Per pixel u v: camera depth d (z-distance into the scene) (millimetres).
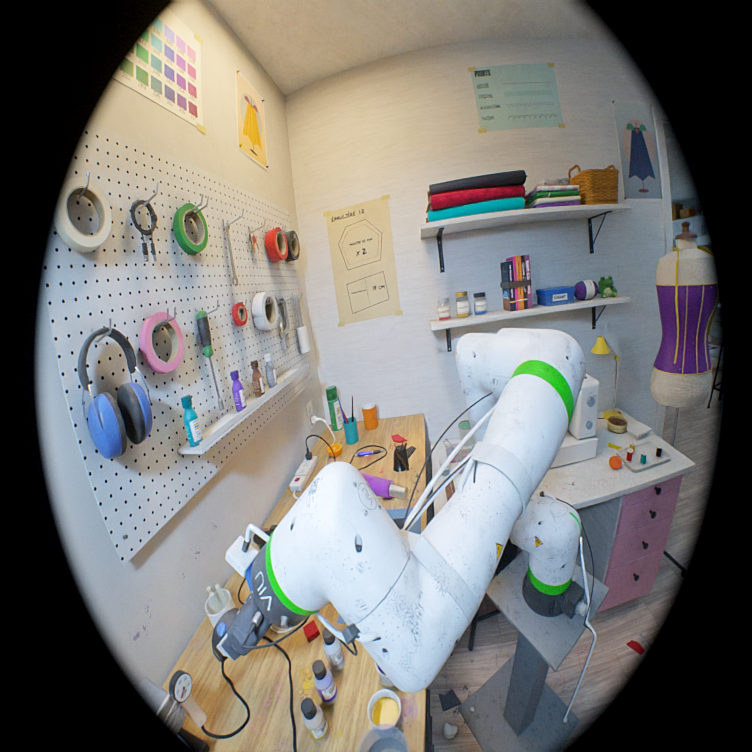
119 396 396
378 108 1240
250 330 917
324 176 1353
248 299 915
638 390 1273
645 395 1268
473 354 565
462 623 240
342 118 1276
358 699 386
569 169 1064
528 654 666
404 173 1291
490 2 855
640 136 1002
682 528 1153
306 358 1379
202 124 684
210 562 621
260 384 855
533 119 1120
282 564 263
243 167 923
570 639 501
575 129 1085
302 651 478
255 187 1011
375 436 1361
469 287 1350
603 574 956
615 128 1030
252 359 917
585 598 573
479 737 773
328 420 1619
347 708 373
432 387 1481
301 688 408
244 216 902
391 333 1461
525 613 610
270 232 1030
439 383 1471
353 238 1394
